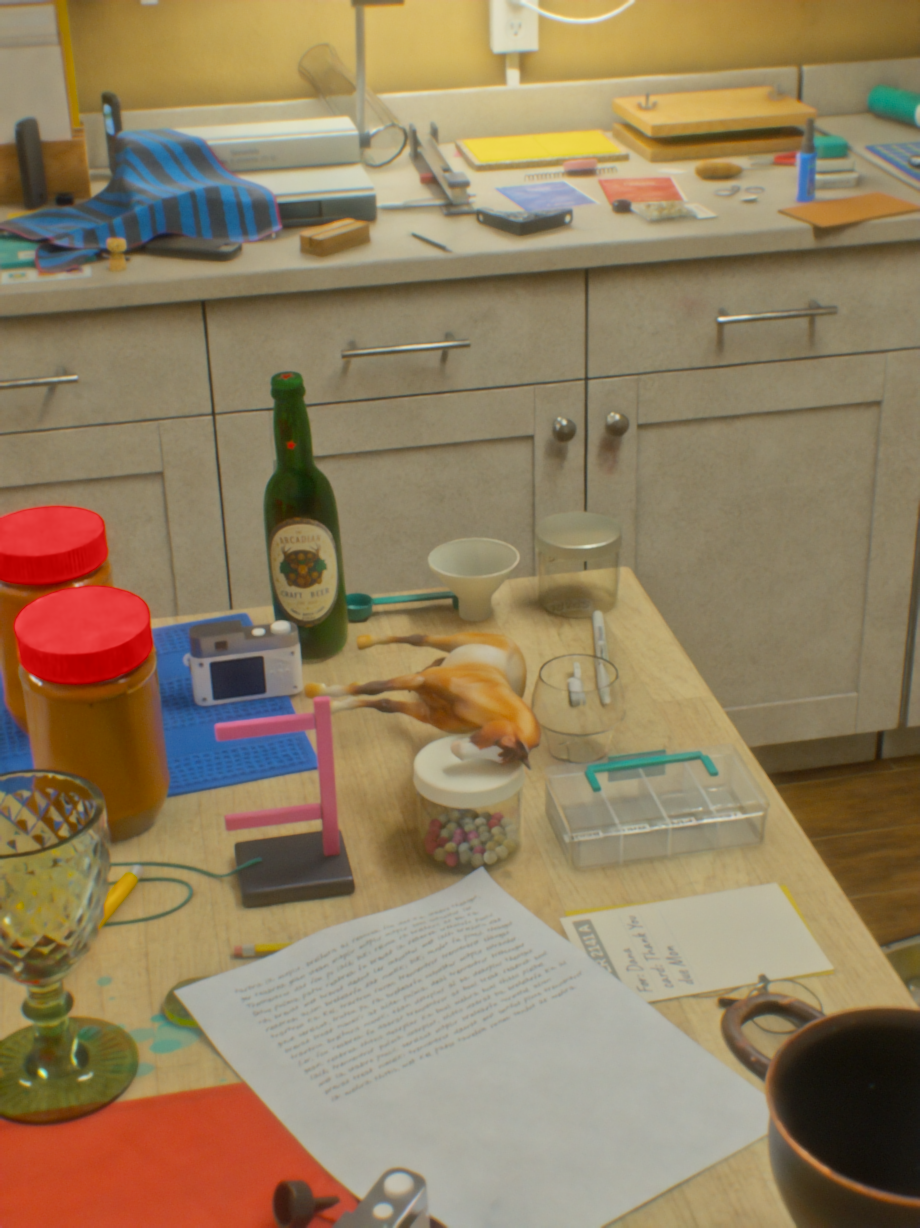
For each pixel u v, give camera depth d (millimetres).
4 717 1362
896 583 2749
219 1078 1011
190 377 2396
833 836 2794
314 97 2877
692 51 2961
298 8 2813
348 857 1179
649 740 1315
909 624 2811
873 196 2549
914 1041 872
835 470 2653
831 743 2948
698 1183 933
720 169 2660
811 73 2976
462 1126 970
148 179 2534
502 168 2749
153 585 2524
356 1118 978
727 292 2490
